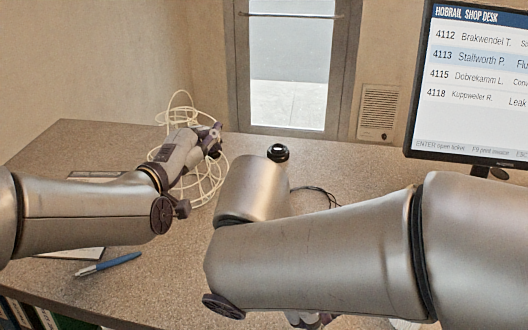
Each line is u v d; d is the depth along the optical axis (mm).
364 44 2316
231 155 1025
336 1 2235
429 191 171
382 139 2578
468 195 159
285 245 237
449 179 172
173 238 751
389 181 910
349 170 954
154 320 590
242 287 265
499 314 136
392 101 2424
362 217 200
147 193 430
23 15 1033
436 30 660
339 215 216
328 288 209
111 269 681
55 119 1238
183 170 584
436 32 661
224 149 1054
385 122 2511
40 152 1057
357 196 861
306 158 1006
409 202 182
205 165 983
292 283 229
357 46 2324
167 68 2214
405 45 2263
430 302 170
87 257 701
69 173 959
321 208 825
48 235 299
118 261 687
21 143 1079
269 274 243
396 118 2481
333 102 2550
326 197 859
